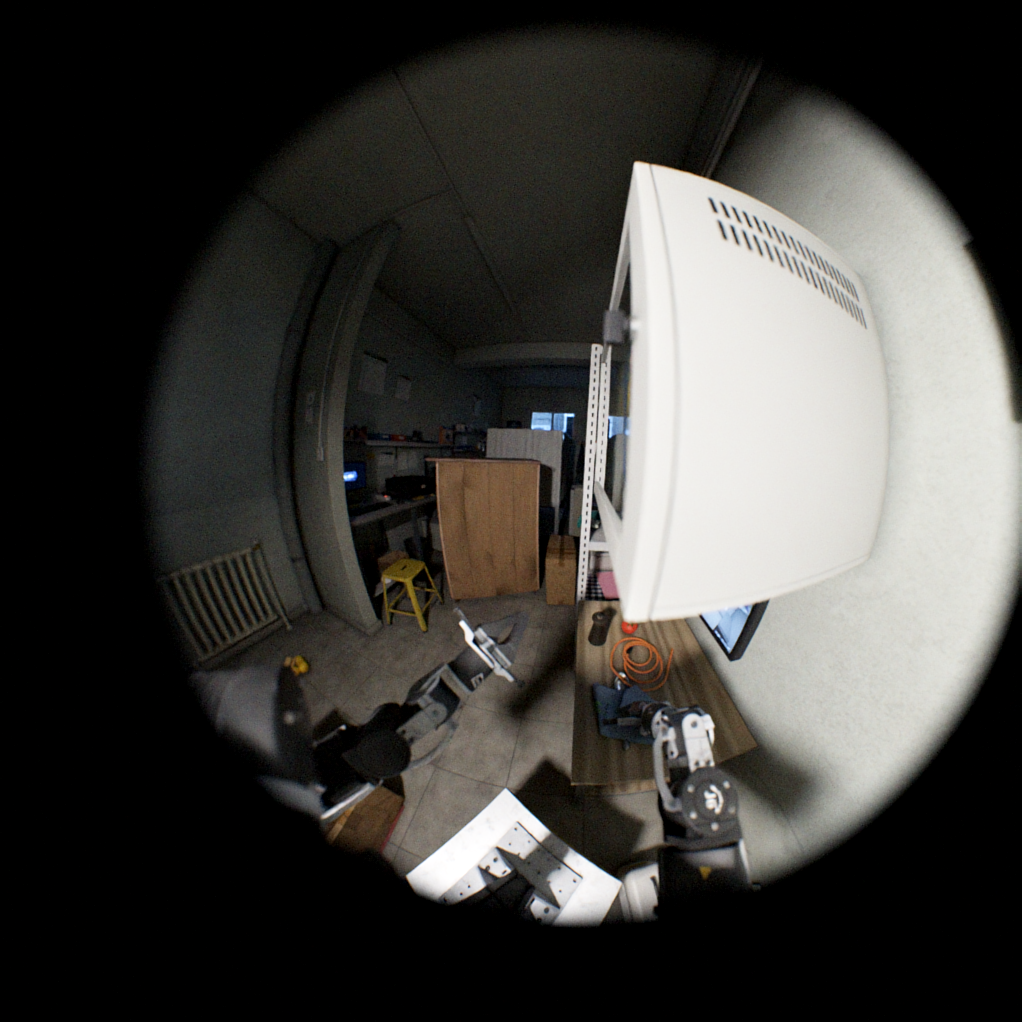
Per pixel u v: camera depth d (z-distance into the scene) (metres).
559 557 1.510
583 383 4.261
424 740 0.329
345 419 1.078
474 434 3.319
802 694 0.136
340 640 0.572
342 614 0.712
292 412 0.595
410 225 0.586
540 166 0.429
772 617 0.274
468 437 3.312
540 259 1.141
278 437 0.499
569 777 0.322
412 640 0.842
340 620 0.698
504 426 4.680
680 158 0.325
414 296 1.280
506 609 1.382
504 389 4.597
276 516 0.512
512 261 1.134
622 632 0.563
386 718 0.081
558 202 0.664
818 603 0.187
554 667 0.914
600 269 1.248
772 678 0.210
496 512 1.429
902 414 0.087
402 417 1.775
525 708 0.629
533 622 1.285
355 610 0.713
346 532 0.727
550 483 2.413
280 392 0.468
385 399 1.496
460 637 1.002
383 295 1.093
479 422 3.658
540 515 3.339
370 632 0.725
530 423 4.735
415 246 0.763
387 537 1.591
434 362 2.140
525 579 1.577
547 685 0.785
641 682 0.367
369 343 1.143
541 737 0.491
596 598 0.990
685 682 0.351
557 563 1.484
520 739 0.466
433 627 1.011
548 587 1.496
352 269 0.514
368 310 1.008
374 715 0.083
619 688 0.355
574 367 3.419
